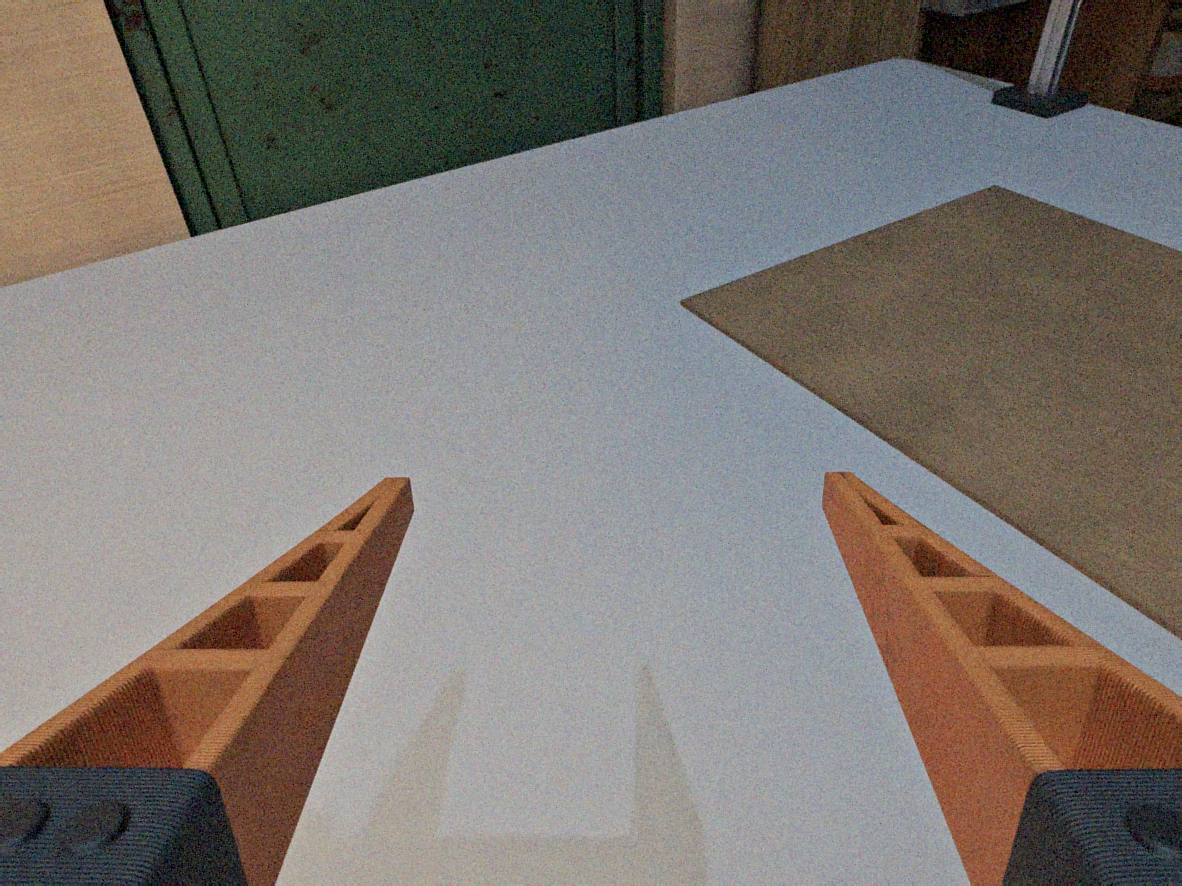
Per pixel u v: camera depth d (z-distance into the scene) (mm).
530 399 427
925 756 84
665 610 315
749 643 301
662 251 554
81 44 879
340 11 1062
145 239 1016
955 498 356
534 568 335
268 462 396
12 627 322
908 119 740
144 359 475
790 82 1348
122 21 913
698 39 1329
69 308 529
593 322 485
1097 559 321
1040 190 606
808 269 517
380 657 304
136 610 327
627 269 536
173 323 507
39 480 393
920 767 261
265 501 374
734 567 331
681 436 398
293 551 102
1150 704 70
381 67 1128
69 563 349
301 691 82
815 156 678
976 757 71
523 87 1264
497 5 1175
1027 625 83
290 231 607
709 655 298
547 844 247
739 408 413
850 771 261
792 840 245
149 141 964
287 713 78
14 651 313
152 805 61
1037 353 434
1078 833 57
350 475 386
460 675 296
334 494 376
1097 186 608
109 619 324
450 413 421
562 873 241
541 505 364
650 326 479
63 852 57
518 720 281
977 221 561
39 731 69
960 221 562
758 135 723
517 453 393
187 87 998
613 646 303
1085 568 318
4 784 63
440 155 1245
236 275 555
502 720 281
